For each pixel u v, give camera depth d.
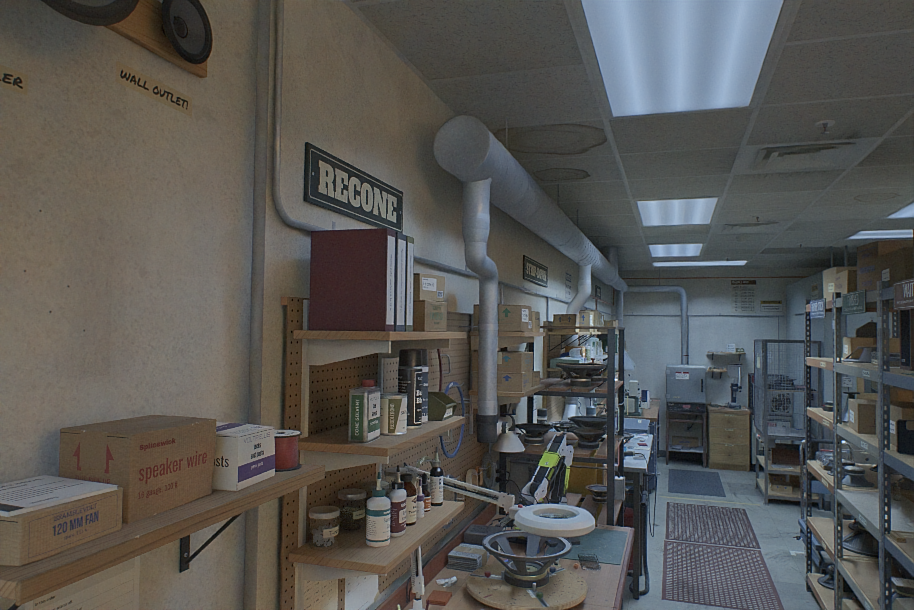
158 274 1.207
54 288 1.004
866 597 3.306
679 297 9.731
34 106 0.972
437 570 2.505
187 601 1.281
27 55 0.961
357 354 1.588
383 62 2.139
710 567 5.164
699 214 5.153
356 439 1.540
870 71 2.328
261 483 1.132
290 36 1.620
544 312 4.823
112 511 0.852
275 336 1.562
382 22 2.008
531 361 3.028
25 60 0.958
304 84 1.682
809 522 4.654
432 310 1.811
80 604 1.047
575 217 5.405
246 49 1.453
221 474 1.083
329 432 1.693
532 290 4.318
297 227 1.625
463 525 2.968
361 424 1.538
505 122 2.956
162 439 0.947
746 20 1.948
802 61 2.252
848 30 2.017
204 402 1.326
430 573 2.433
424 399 1.868
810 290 7.645
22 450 0.955
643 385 9.837
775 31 2.003
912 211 4.910
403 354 1.784
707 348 9.589
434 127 2.597
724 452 8.825
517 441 3.099
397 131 2.249
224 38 1.382
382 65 2.132
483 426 2.740
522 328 2.897
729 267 9.334
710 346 9.578
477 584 2.294
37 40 0.976
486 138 2.246
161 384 1.214
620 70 2.334
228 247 1.396
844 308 3.689
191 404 1.290
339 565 1.509
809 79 2.409
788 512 6.796
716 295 9.579
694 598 4.557
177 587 1.255
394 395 1.713
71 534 0.789
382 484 1.869
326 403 1.744
